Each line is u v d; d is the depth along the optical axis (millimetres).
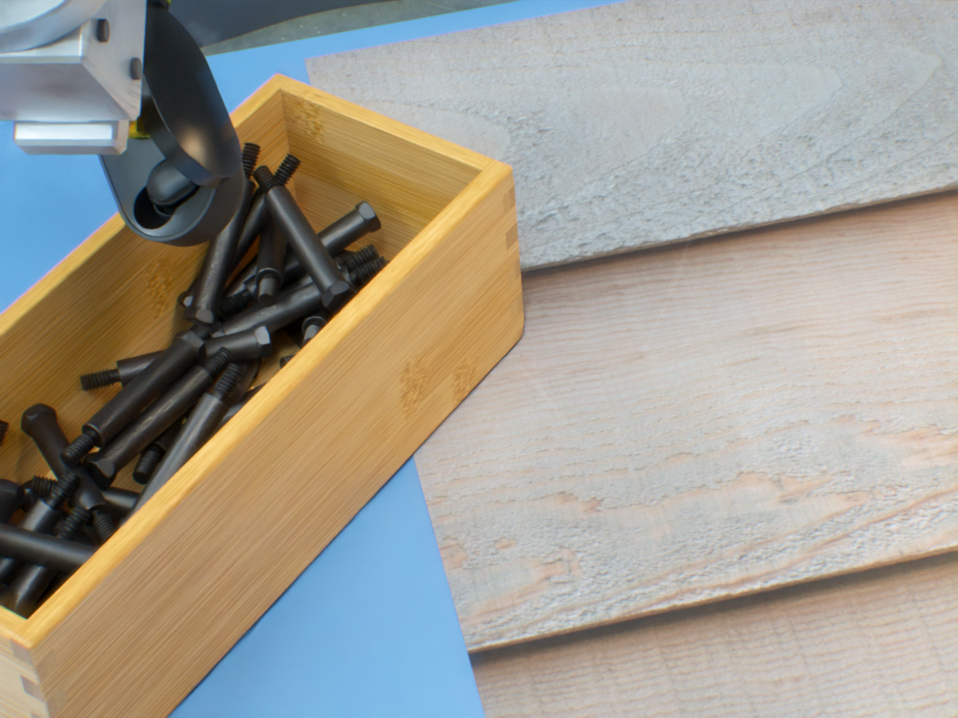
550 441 853
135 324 852
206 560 762
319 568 819
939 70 988
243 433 755
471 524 828
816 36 1008
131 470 839
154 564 738
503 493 837
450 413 865
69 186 968
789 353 878
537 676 780
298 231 847
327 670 788
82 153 692
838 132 964
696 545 815
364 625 800
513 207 848
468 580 810
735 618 792
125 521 781
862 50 1000
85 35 625
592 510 829
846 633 786
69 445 795
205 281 854
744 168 951
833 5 1022
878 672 774
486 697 775
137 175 767
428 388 843
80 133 683
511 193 843
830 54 999
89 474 796
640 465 843
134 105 669
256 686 785
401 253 808
